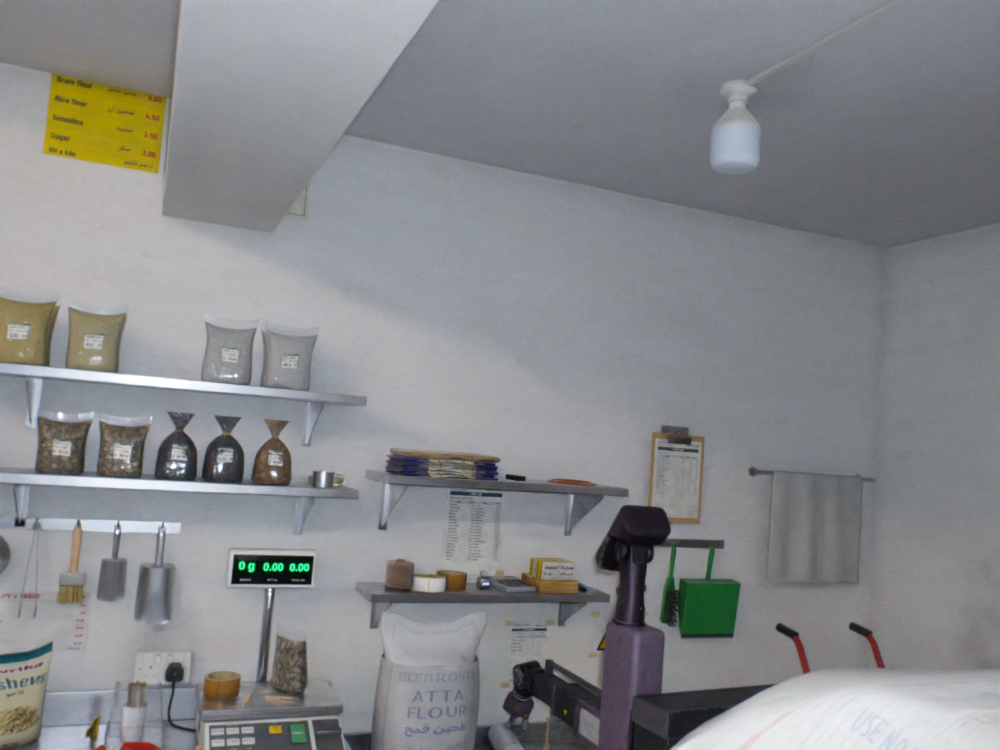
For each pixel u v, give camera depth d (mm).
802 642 3367
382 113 2526
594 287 3065
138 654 2413
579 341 3034
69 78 2432
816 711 841
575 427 3015
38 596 2355
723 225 3294
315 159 1877
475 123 2549
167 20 2039
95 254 2442
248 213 2407
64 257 2411
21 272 2369
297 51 1344
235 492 2336
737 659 3245
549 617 2949
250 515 2580
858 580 3489
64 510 2388
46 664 2252
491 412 2894
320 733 2207
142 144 2500
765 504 3322
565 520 2984
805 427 3413
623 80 2176
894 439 3477
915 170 2662
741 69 2065
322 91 1496
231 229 2589
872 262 3582
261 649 2468
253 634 2571
